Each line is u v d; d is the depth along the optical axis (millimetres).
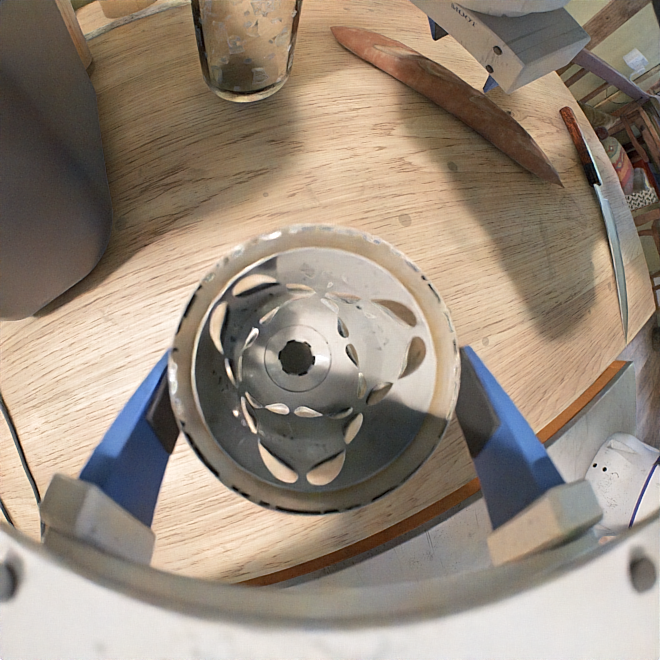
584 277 297
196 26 125
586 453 338
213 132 212
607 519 276
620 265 319
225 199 213
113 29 181
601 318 303
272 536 210
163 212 203
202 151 210
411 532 283
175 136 205
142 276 198
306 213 226
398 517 232
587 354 292
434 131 257
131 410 62
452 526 282
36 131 68
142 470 60
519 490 56
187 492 198
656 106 665
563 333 282
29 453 164
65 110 94
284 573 269
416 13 273
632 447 302
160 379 73
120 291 194
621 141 1435
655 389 1726
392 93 250
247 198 217
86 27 170
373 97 245
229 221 214
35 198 85
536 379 269
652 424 1720
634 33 322
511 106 290
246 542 205
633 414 379
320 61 235
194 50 208
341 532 221
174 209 205
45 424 172
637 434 1627
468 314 253
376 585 261
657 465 238
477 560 290
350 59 243
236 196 215
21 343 169
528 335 268
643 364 1646
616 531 256
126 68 191
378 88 247
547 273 279
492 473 69
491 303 259
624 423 369
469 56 284
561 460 323
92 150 141
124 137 194
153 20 194
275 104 224
